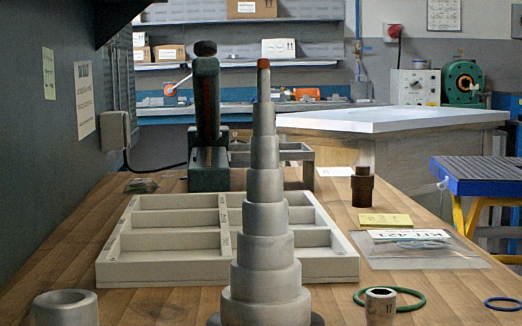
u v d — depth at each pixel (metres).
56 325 0.553
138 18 4.302
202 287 0.790
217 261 0.786
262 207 0.596
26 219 0.927
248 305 0.605
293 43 4.298
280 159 1.303
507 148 4.602
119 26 1.489
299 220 1.043
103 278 0.797
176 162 4.733
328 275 0.785
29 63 0.947
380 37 4.438
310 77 4.534
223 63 4.355
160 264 0.789
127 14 1.481
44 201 1.029
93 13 1.480
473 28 4.387
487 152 3.234
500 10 4.342
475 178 1.621
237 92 4.562
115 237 0.900
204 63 1.212
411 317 0.673
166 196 1.179
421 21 4.394
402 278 0.793
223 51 4.495
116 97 2.270
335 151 2.976
